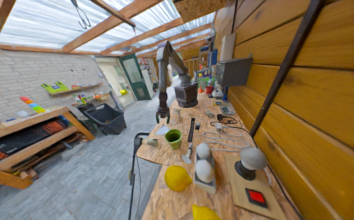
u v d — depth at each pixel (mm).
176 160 369
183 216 230
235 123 503
